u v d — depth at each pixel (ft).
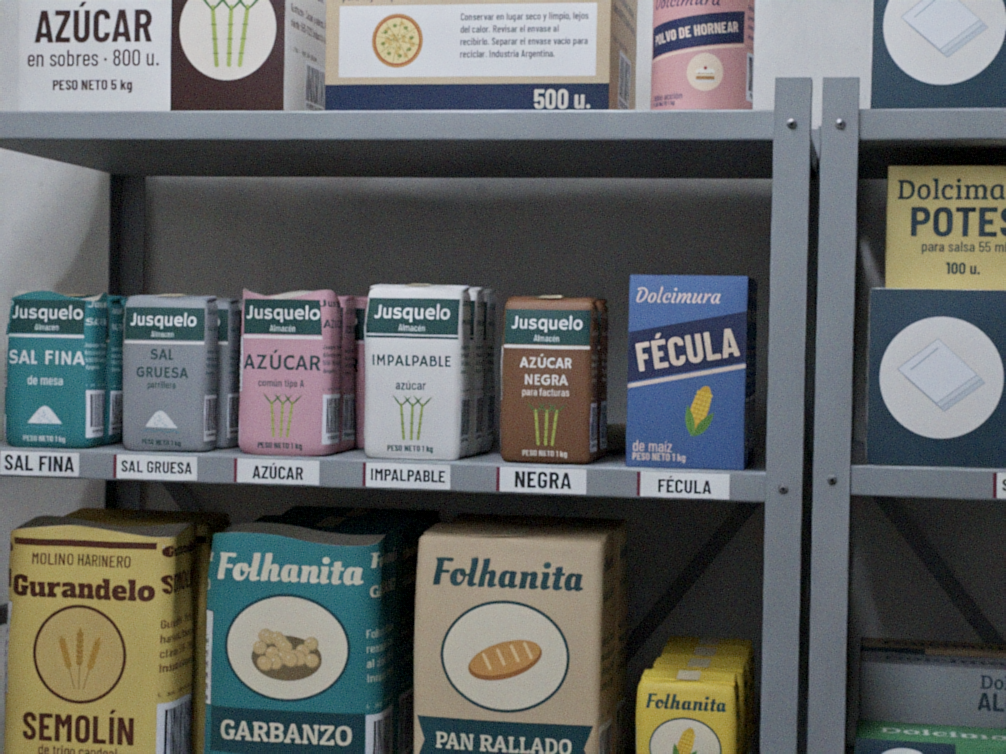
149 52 6.561
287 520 6.985
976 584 7.398
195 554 6.895
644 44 7.604
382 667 6.436
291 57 6.538
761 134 6.034
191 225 7.967
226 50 6.510
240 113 6.351
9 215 8.116
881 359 6.015
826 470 5.999
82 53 6.609
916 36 6.059
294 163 7.184
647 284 6.160
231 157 6.990
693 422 6.135
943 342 5.978
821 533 6.005
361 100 6.429
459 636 6.289
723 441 6.120
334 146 6.499
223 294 7.945
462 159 6.883
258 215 7.912
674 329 6.142
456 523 6.748
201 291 7.963
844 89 5.971
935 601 7.427
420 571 6.333
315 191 7.865
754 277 7.537
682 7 6.222
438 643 6.306
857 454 6.558
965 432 5.969
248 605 6.416
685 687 6.169
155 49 6.557
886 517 7.457
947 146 6.119
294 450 6.379
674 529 7.611
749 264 7.540
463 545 6.309
